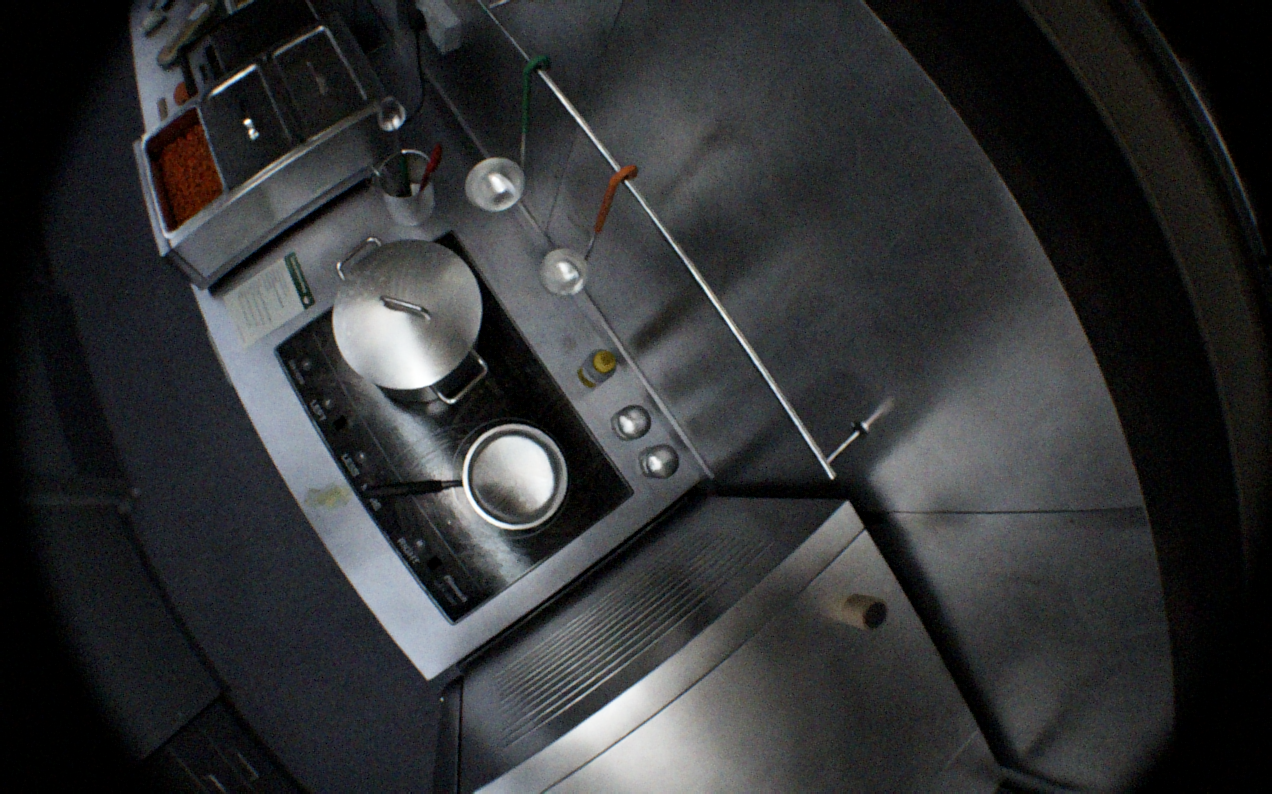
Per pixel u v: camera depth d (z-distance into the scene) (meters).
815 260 0.601
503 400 1.211
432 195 1.169
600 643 0.850
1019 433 0.478
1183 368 0.282
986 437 0.522
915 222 0.456
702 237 0.755
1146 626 0.401
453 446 1.167
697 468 1.276
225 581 1.675
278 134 0.911
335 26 0.972
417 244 0.973
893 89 0.387
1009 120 0.318
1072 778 0.629
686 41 0.537
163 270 1.754
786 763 0.689
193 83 0.933
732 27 0.476
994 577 0.618
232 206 0.881
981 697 0.792
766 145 0.551
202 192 0.911
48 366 1.226
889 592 0.773
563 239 1.166
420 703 1.819
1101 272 0.318
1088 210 0.302
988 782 0.785
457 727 0.827
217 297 1.058
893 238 0.490
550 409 1.235
